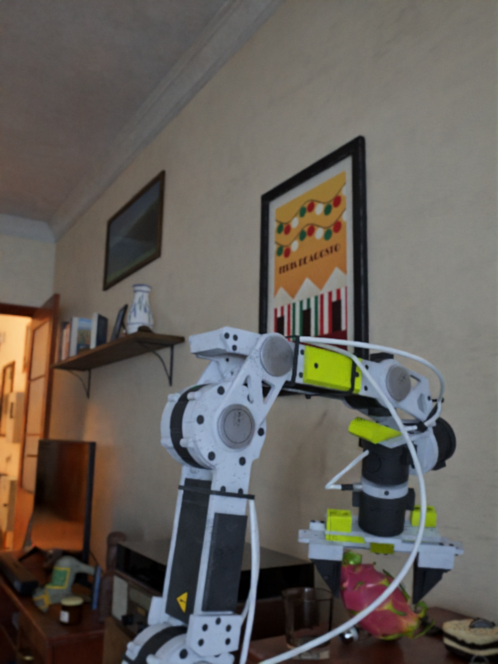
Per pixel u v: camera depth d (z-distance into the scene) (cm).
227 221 217.8
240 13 216.5
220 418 54.0
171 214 265.2
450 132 130.7
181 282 247.1
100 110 293.1
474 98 125.8
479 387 117.0
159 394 253.7
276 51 201.2
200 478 59.5
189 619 51.9
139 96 280.4
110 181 349.7
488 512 111.9
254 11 211.9
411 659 87.6
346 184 158.5
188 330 236.0
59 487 273.0
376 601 52.1
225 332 56.7
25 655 213.3
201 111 249.9
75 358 297.2
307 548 157.0
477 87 125.4
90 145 329.2
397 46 148.7
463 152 126.9
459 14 131.9
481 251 120.2
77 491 247.9
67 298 411.6
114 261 326.8
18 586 236.6
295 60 190.0
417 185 137.7
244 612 57.2
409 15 146.1
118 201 335.6
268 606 132.8
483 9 126.1
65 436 376.1
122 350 263.9
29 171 363.0
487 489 112.7
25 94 279.7
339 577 74.5
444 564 72.0
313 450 159.7
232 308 207.1
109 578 206.2
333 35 173.3
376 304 145.1
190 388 58.4
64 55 250.1
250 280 198.7
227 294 211.4
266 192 191.5
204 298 226.9
